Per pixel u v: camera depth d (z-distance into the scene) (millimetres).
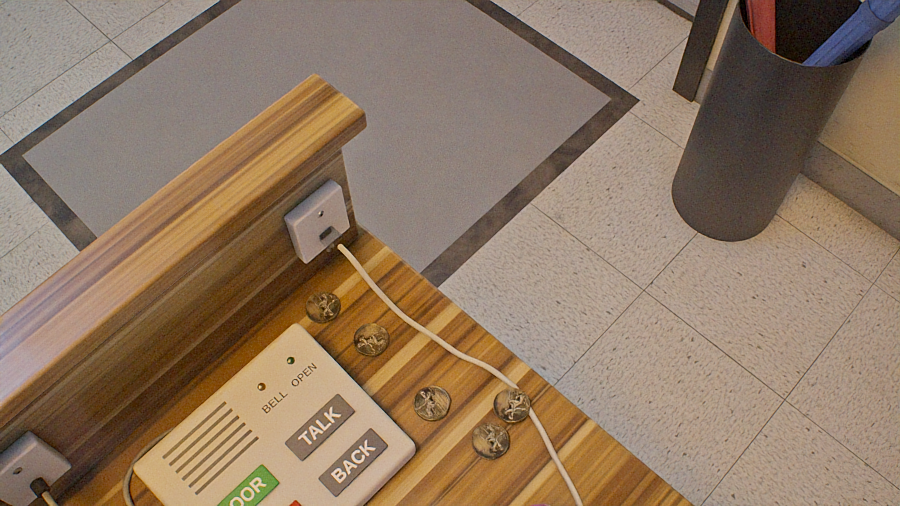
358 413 592
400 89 1743
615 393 1430
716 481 1355
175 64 1782
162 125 1702
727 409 1414
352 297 668
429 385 633
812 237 1577
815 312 1501
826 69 1157
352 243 692
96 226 1585
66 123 1707
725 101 1307
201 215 507
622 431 1397
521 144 1674
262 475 563
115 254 494
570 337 1480
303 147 531
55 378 470
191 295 562
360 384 633
